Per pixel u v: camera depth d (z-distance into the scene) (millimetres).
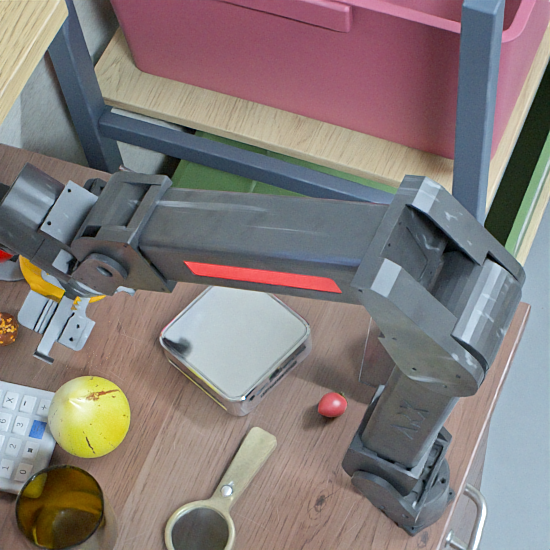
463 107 1201
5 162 1359
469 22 1088
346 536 1204
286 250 841
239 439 1240
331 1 1211
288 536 1206
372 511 1211
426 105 1334
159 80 1475
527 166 2033
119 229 912
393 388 948
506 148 1423
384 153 1427
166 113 1459
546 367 2074
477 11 1071
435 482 1155
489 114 1209
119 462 1238
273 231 854
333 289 850
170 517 1207
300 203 856
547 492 2005
